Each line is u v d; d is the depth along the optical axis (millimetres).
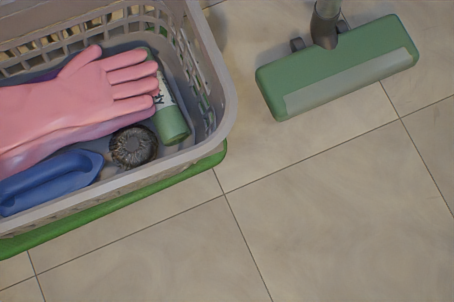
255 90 1023
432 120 1009
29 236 924
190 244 950
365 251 948
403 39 999
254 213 964
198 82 999
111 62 933
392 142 998
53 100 908
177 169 908
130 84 923
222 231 956
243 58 1039
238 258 944
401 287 932
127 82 926
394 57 989
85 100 910
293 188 976
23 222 741
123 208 965
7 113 904
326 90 972
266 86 977
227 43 1047
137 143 929
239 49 1044
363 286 932
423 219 962
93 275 936
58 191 902
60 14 884
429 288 932
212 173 982
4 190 854
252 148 994
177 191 974
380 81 1028
